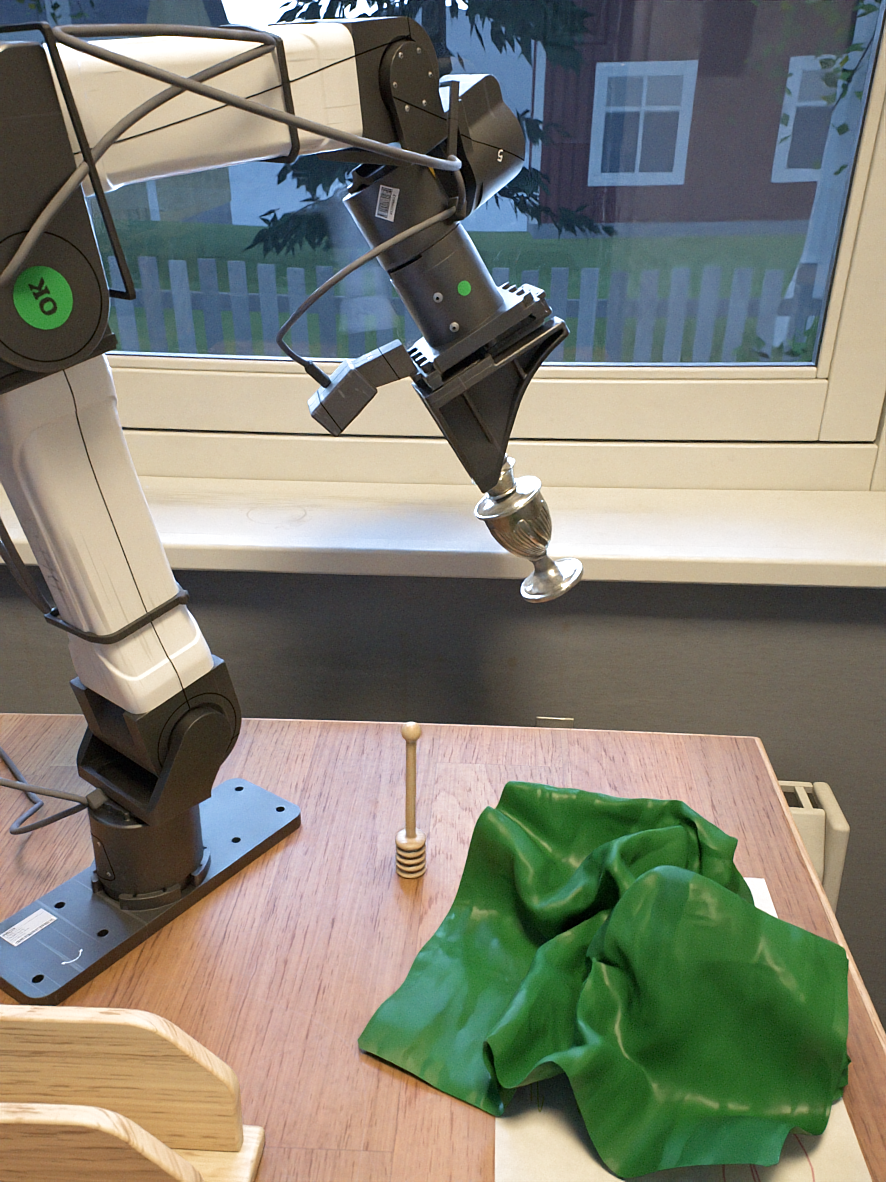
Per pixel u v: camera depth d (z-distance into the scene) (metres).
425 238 0.642
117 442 0.530
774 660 0.972
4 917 0.648
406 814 0.661
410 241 0.643
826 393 1.022
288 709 1.024
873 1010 0.590
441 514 0.994
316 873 0.678
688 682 0.987
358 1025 0.571
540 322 0.724
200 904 0.654
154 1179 0.436
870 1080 0.549
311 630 0.985
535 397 1.036
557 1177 0.497
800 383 1.018
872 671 0.971
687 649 0.972
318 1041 0.562
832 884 0.952
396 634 0.982
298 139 0.556
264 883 0.670
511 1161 0.503
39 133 0.444
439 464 1.068
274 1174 0.498
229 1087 0.479
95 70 0.472
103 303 0.483
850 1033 0.574
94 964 0.600
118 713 0.613
